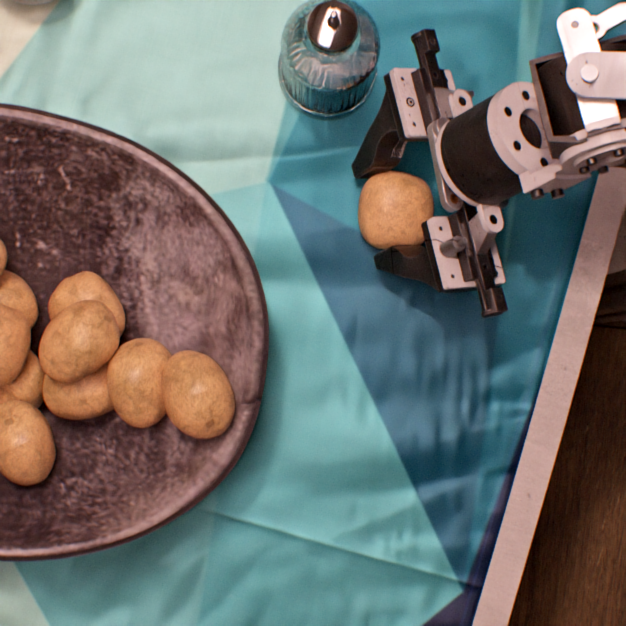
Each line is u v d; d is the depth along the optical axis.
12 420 0.868
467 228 0.867
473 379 0.956
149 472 0.888
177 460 0.882
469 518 0.953
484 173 0.827
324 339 0.957
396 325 0.957
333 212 0.959
